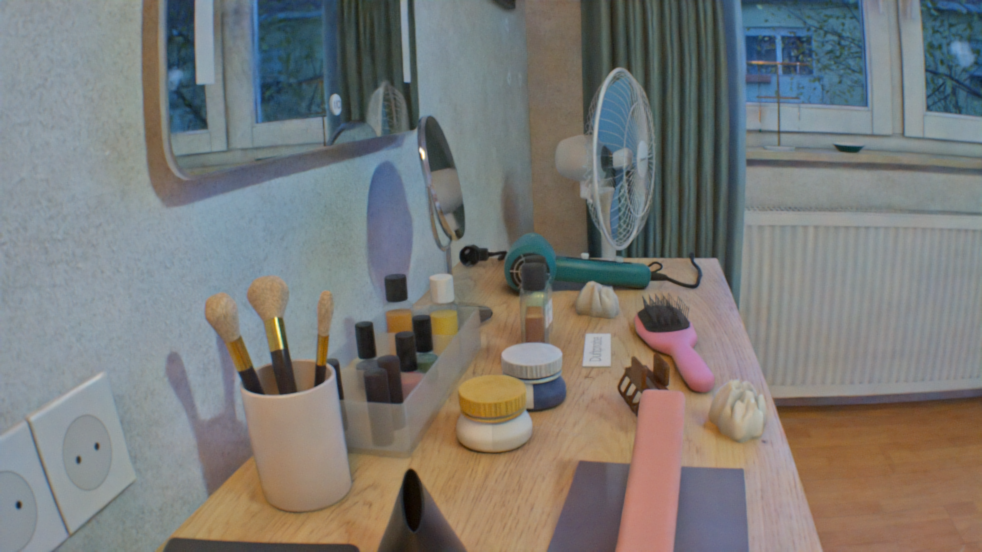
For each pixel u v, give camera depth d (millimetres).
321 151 716
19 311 309
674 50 1655
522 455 537
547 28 1960
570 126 2020
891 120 1906
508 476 507
